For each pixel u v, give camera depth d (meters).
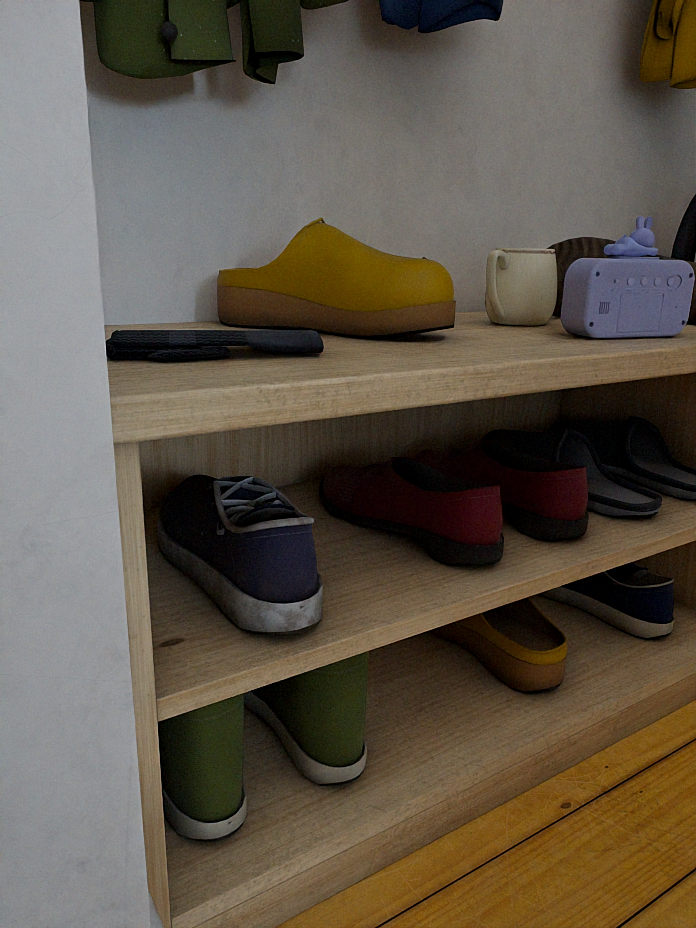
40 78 0.213
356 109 0.856
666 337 0.742
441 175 0.948
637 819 0.708
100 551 0.262
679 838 0.686
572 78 1.028
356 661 0.625
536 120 1.012
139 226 0.755
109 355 0.512
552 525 0.735
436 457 0.895
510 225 1.036
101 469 0.254
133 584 0.437
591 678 0.832
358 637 0.557
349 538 0.742
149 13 0.629
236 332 0.562
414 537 0.749
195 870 0.564
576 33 1.011
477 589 0.637
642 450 1.011
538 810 0.716
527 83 0.986
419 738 0.723
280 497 0.610
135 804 0.299
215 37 0.649
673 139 1.181
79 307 0.236
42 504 0.246
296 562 0.530
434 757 0.696
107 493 0.257
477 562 0.666
